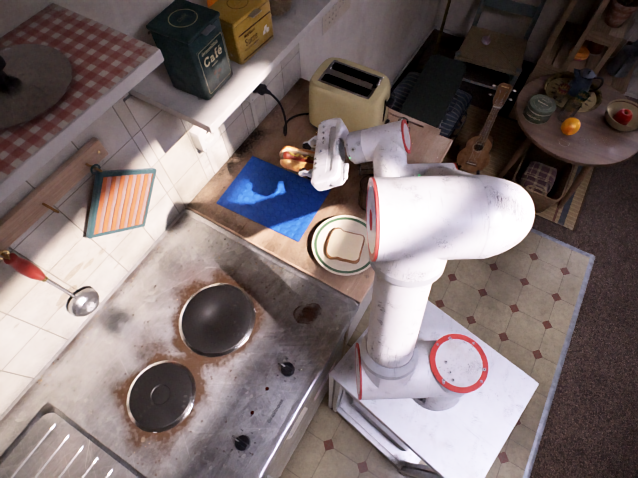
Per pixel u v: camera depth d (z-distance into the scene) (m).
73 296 0.899
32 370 0.939
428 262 0.528
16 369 0.895
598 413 1.747
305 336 1.003
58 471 0.871
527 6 2.353
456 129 2.511
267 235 1.138
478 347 0.806
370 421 1.562
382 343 0.700
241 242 1.126
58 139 0.502
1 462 0.878
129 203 0.905
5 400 0.908
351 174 1.238
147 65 0.569
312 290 1.061
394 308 0.621
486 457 0.901
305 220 1.157
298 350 0.987
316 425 1.723
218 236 1.137
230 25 0.758
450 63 2.385
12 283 0.786
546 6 2.384
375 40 1.953
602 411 1.751
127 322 1.020
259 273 1.083
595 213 2.228
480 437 0.920
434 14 2.711
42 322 0.899
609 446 1.687
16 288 0.799
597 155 1.847
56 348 0.976
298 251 1.114
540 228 2.183
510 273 2.056
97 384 0.949
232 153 1.271
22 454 0.886
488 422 0.934
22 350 0.885
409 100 2.242
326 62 1.212
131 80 0.557
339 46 1.625
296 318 1.025
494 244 0.505
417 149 1.285
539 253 2.110
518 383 0.975
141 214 0.956
